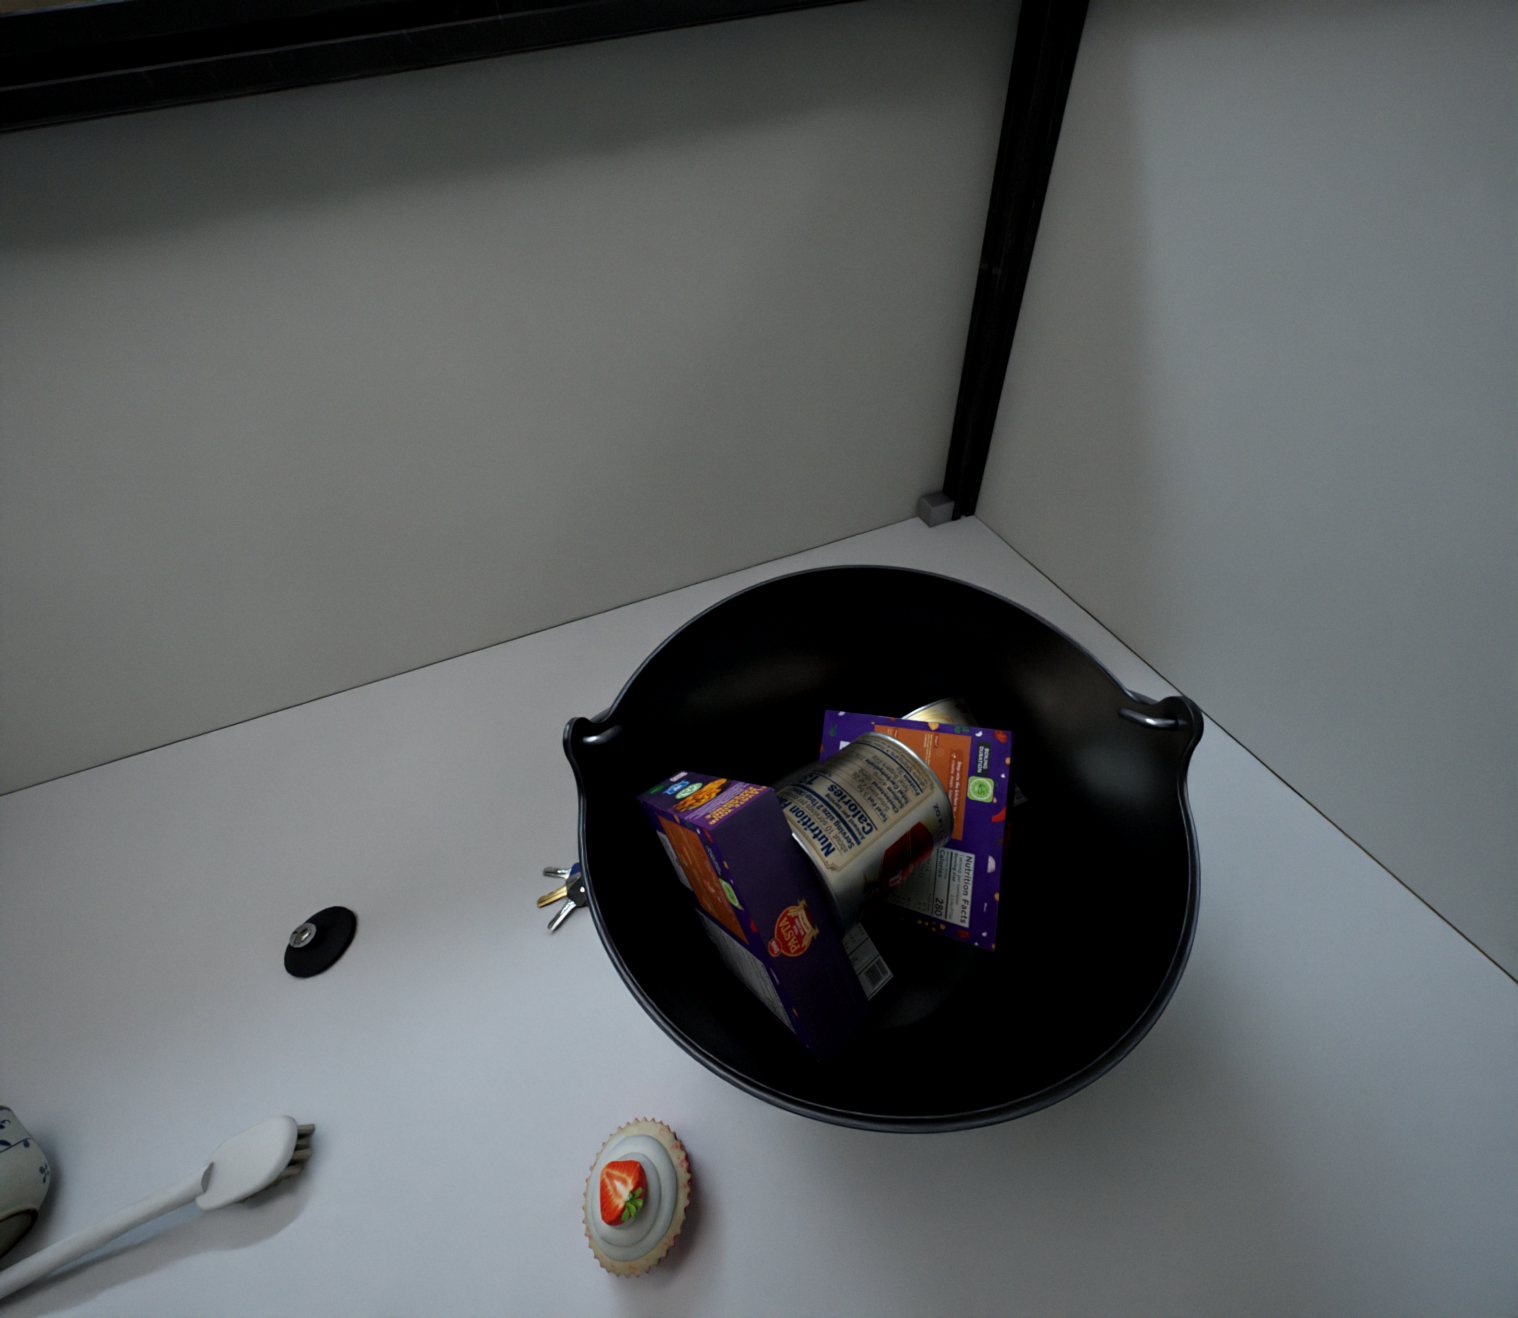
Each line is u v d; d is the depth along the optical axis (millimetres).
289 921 494
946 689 432
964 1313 294
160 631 572
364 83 362
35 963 496
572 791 554
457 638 700
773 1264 315
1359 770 413
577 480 604
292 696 681
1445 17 270
